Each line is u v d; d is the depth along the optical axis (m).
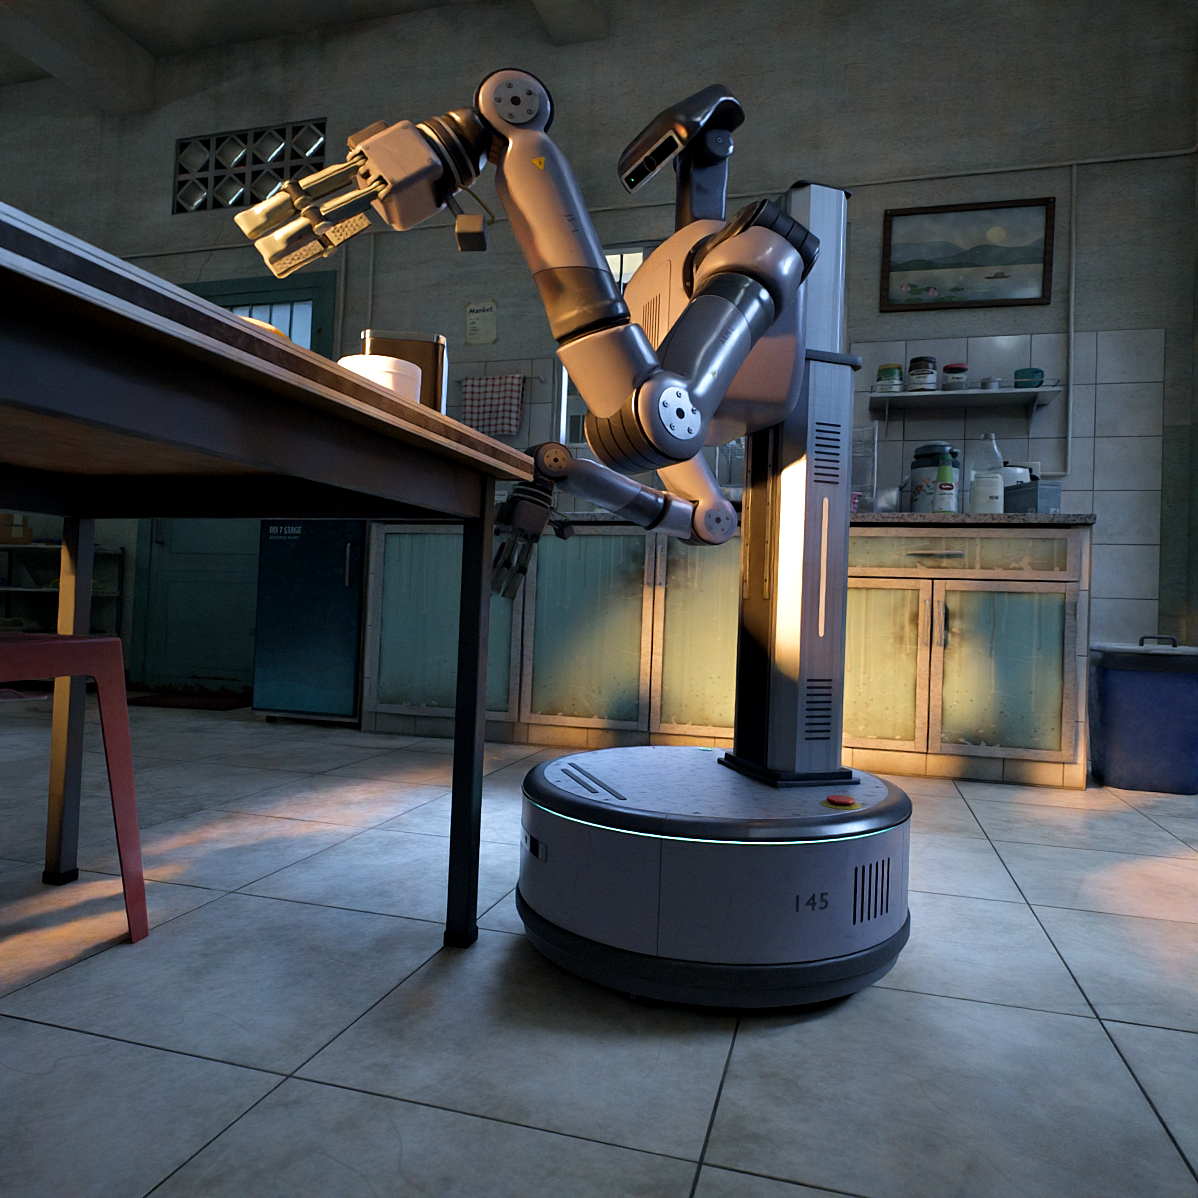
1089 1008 1.009
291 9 3.550
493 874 1.432
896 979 1.073
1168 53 2.779
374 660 2.844
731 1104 0.792
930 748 2.367
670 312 1.063
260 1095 0.782
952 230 2.936
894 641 2.405
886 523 2.437
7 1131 0.718
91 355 0.549
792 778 1.123
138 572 3.834
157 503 1.288
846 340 3.048
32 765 2.180
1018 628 2.320
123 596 3.857
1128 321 2.788
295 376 0.679
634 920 0.938
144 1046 0.859
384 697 2.835
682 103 1.075
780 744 1.138
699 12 3.211
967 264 2.919
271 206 0.654
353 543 2.900
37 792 1.898
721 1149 0.725
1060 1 2.871
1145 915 1.334
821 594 1.142
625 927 0.942
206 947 1.102
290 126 3.704
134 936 1.108
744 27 3.163
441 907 1.272
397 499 0.945
